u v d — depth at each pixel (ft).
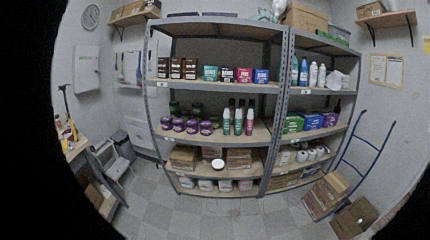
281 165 3.058
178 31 2.744
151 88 3.158
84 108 1.093
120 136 2.619
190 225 1.376
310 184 3.358
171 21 1.805
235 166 2.849
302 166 2.958
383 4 1.204
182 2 2.970
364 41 2.532
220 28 2.648
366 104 2.501
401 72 1.223
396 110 1.335
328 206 1.472
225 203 2.616
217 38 3.365
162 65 2.173
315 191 2.244
